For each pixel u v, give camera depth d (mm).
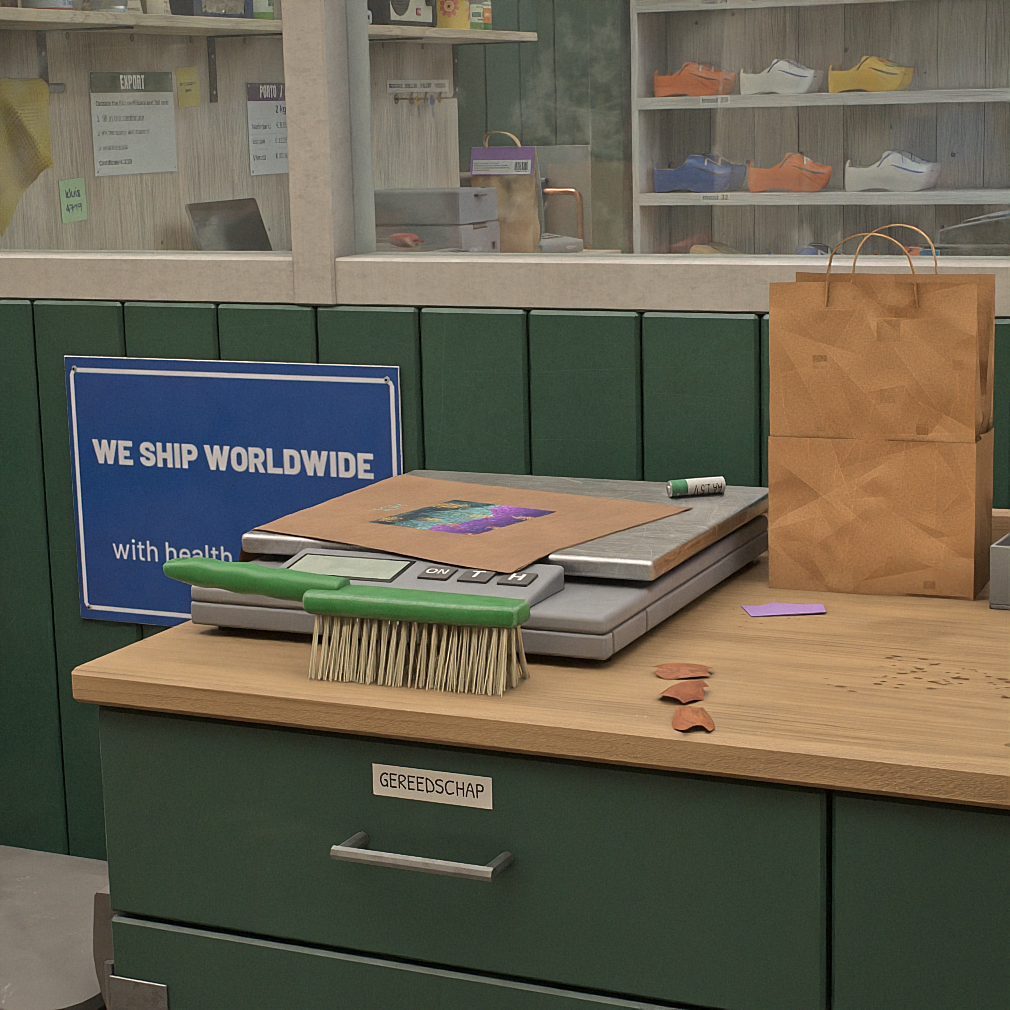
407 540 1633
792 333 1675
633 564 1550
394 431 2191
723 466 2050
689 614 1641
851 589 1695
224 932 1533
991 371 1704
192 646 1581
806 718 1359
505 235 4819
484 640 1437
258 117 4389
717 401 2040
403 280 2165
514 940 1425
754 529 1785
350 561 1604
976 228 3217
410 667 1453
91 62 3865
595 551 1582
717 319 2025
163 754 1520
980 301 1701
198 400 2286
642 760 1346
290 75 2173
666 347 2052
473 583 1540
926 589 1675
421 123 5058
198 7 3943
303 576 1491
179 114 4131
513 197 4808
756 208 6423
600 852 1385
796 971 1341
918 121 6170
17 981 1823
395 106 4934
